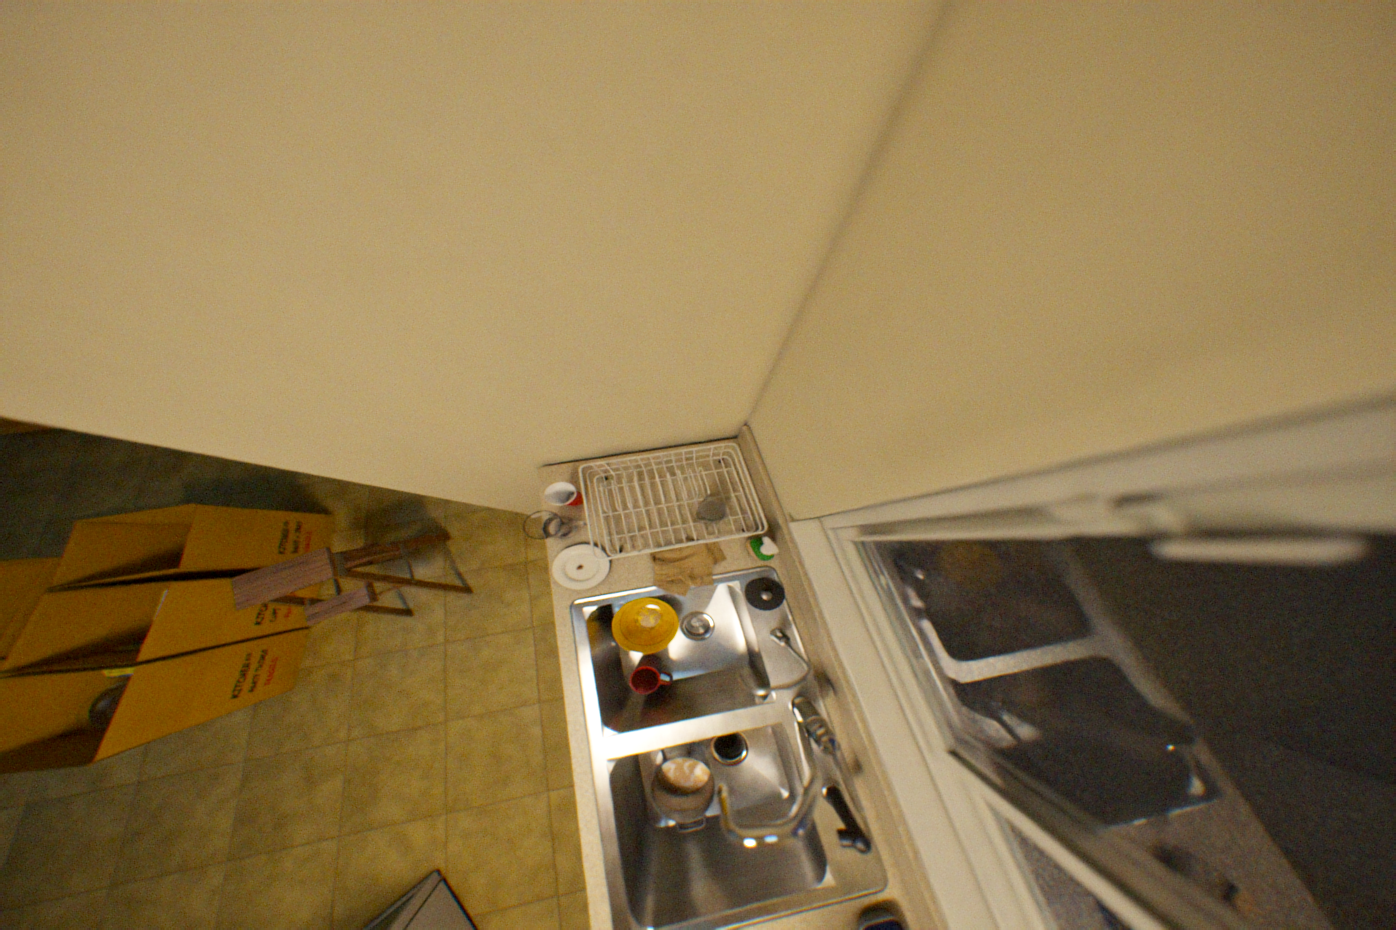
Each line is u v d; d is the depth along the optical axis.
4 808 1.264
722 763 0.782
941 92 0.197
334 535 1.666
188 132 0.185
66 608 1.143
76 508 1.701
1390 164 0.092
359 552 1.192
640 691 0.756
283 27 0.157
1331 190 0.101
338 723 1.375
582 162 0.229
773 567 0.767
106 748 0.965
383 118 0.192
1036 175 0.166
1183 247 0.129
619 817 0.613
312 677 1.435
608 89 0.196
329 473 0.697
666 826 0.732
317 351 0.359
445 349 0.389
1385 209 0.094
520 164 0.225
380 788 1.298
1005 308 0.195
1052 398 0.185
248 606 1.004
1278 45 0.102
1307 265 0.107
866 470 0.377
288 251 0.254
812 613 0.660
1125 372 0.154
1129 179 0.138
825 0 0.176
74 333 0.291
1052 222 0.165
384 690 1.421
